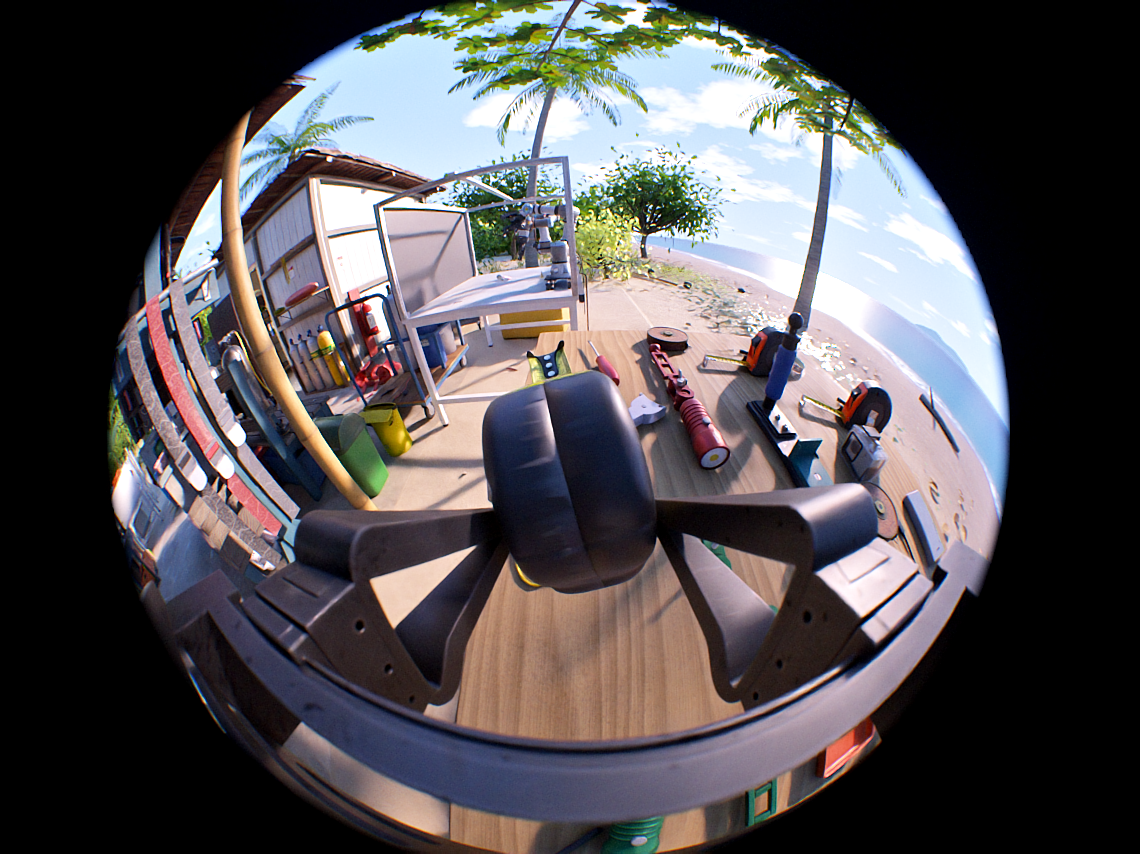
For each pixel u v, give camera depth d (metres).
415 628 0.053
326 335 2.117
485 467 0.079
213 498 0.294
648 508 0.074
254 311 0.437
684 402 0.366
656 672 0.155
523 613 0.207
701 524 0.060
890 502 0.181
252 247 1.288
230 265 0.277
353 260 2.222
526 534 0.073
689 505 0.067
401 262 1.151
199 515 0.489
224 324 1.752
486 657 0.175
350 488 0.972
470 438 1.635
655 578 0.221
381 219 0.863
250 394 0.789
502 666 0.170
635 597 0.210
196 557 0.679
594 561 0.078
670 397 0.431
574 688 0.153
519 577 0.234
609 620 0.197
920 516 0.142
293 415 0.685
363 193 1.943
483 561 0.078
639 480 0.072
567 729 0.125
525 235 1.426
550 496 0.072
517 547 0.075
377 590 0.909
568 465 0.073
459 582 0.069
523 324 2.549
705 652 0.159
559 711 0.138
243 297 0.376
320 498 1.298
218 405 0.318
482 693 0.150
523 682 0.159
